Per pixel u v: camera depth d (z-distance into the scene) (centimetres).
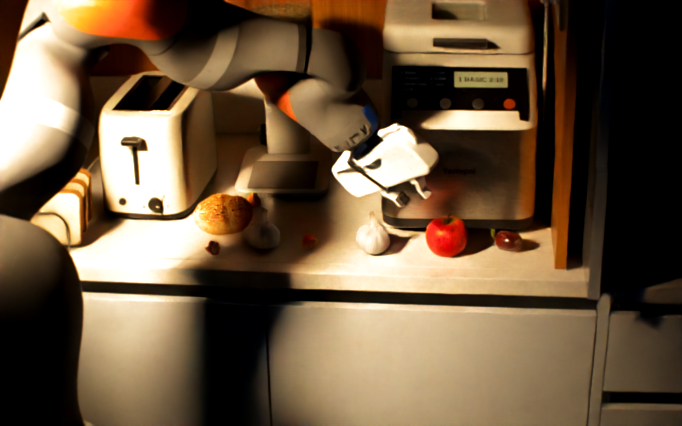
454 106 216.9
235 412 227.1
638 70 254.9
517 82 218.2
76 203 218.0
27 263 162.6
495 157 216.9
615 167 200.1
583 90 219.3
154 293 224.0
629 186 240.8
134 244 223.6
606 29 183.5
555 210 214.7
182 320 220.1
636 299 207.3
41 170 171.0
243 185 240.1
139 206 230.1
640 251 217.4
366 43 257.7
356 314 216.1
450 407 222.0
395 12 228.2
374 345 218.3
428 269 213.5
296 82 200.1
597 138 192.8
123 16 175.9
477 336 215.5
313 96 200.5
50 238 168.0
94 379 227.4
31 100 171.2
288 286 214.7
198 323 220.1
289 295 221.3
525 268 213.0
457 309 214.5
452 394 220.8
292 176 242.9
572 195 238.7
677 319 210.3
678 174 232.8
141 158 226.2
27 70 175.1
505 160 217.0
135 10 176.2
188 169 230.2
